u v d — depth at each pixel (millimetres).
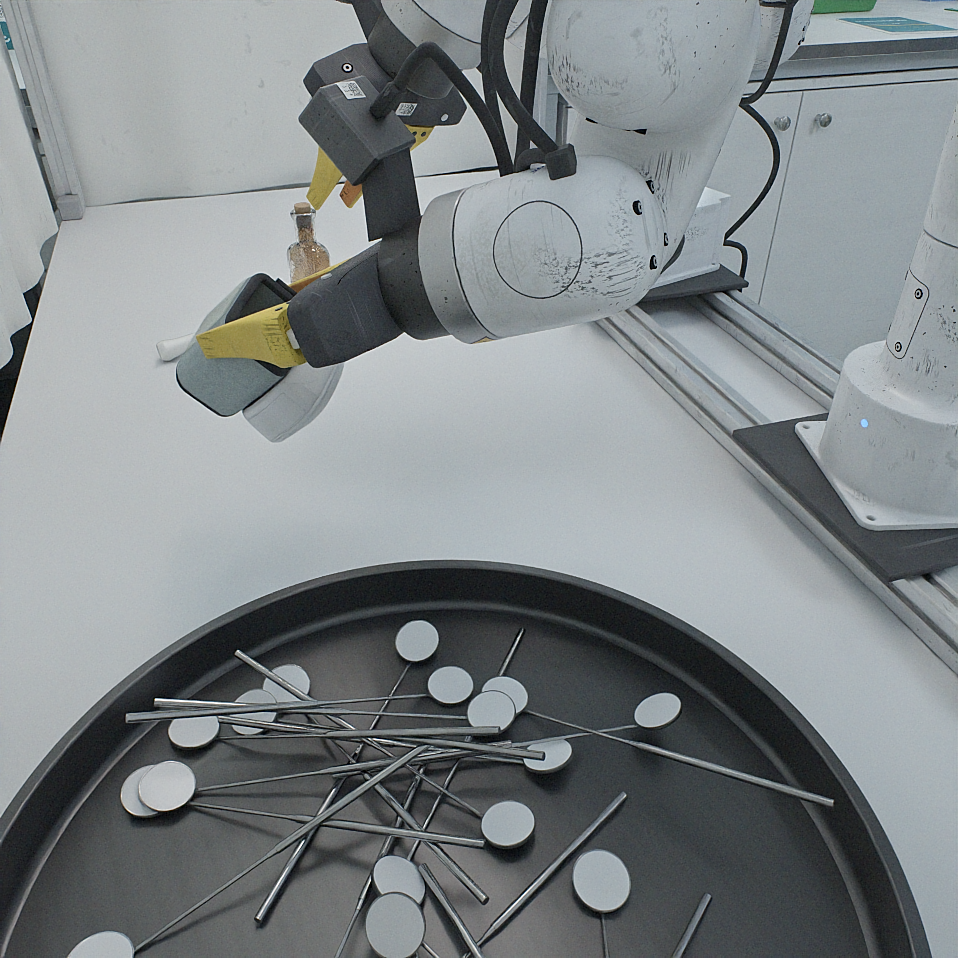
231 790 423
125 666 498
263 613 490
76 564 573
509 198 378
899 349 534
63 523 610
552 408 745
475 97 412
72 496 638
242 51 1185
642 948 359
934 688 484
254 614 486
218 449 691
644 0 318
